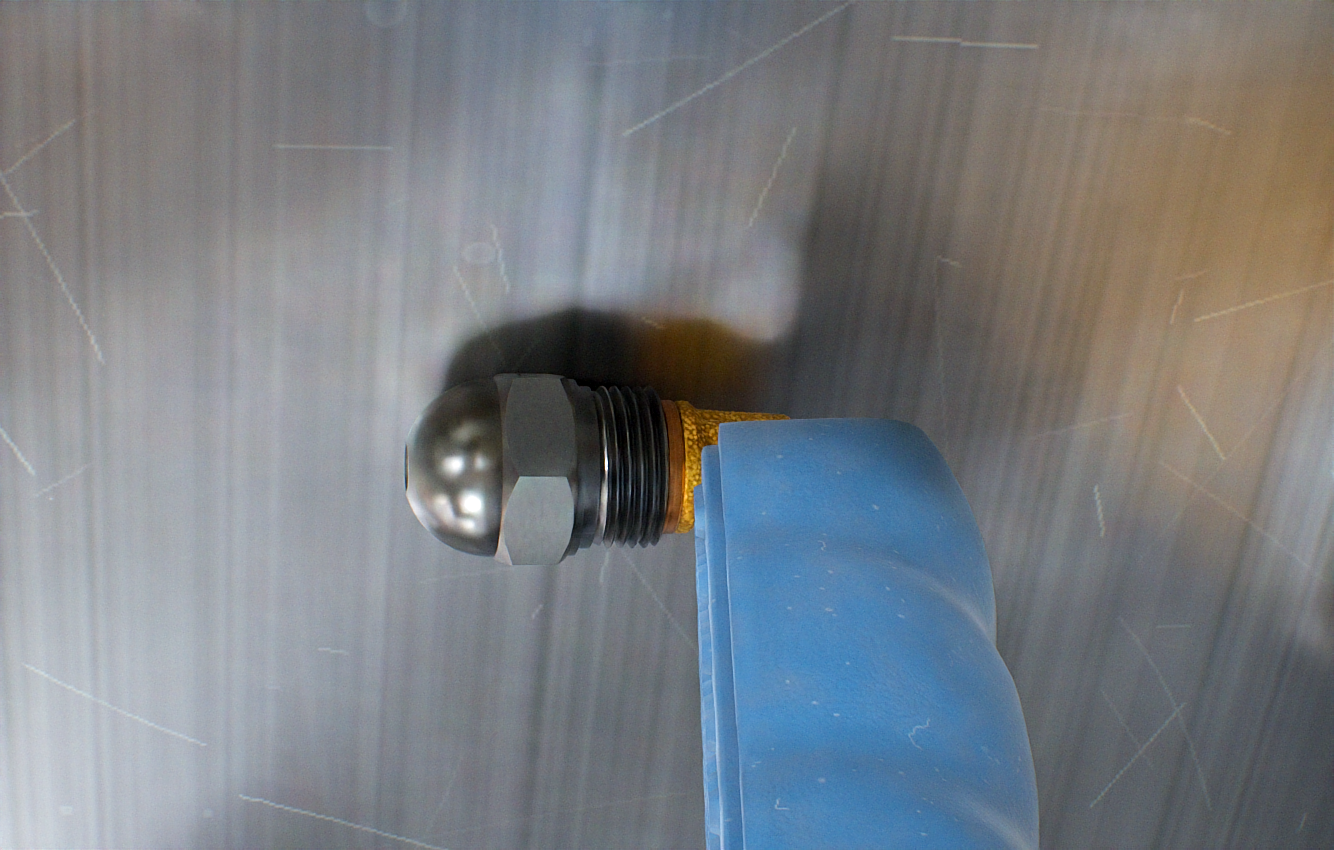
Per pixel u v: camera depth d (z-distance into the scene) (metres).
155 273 0.212
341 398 0.222
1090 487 0.240
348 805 0.249
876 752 0.161
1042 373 0.232
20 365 0.216
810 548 0.178
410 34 0.204
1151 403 0.236
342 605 0.235
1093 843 0.268
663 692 0.247
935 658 0.170
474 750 0.248
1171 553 0.246
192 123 0.205
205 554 0.230
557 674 0.244
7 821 0.244
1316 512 0.246
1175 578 0.248
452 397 0.215
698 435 0.217
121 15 0.199
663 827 0.257
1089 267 0.226
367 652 0.239
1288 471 0.243
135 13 0.199
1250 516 0.245
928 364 0.229
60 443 0.221
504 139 0.210
